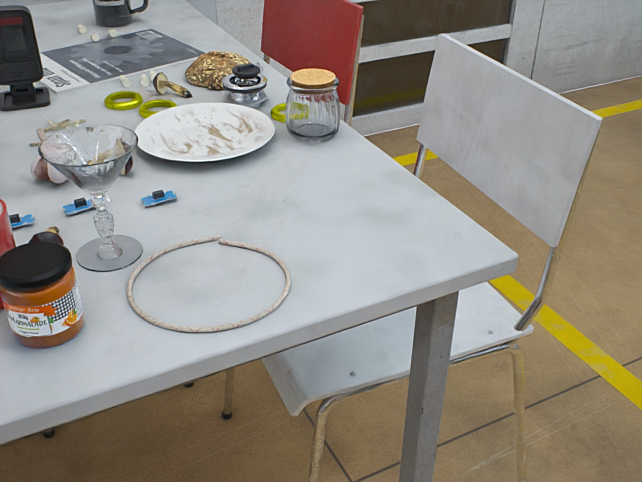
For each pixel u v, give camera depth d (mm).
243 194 891
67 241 798
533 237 2176
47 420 594
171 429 1525
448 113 1252
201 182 916
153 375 624
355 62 1460
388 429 1530
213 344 655
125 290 723
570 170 997
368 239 806
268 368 1074
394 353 1078
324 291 724
